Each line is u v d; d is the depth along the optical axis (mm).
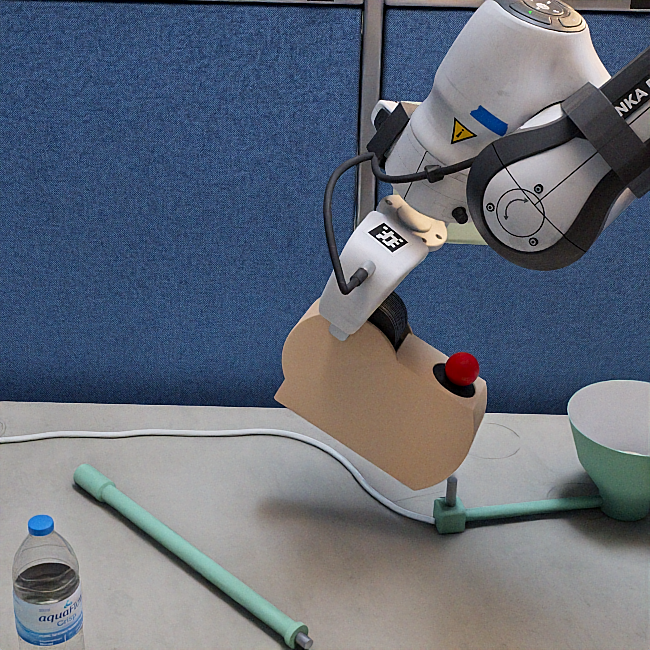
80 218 1349
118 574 1177
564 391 1443
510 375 1433
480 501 1284
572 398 1257
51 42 1260
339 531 1238
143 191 1334
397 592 1164
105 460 1330
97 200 1339
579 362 1425
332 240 987
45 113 1295
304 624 1098
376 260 1020
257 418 1403
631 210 1338
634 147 856
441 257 1366
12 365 1434
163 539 1198
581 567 1200
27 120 1298
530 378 1435
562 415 1421
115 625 1120
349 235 1355
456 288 1383
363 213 1341
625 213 1340
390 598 1157
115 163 1319
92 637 1106
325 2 1238
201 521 1247
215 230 1354
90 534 1226
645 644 1114
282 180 1326
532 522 1256
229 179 1326
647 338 1409
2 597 1147
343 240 1358
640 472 1191
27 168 1323
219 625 1123
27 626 971
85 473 1274
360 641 1109
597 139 859
